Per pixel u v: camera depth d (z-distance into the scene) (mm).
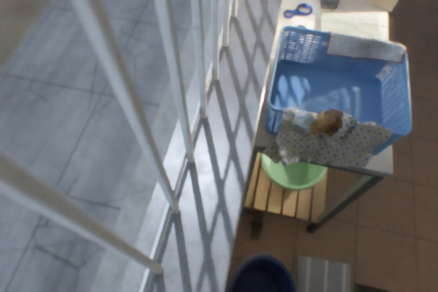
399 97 848
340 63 986
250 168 1063
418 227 1613
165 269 529
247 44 767
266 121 872
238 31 787
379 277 1500
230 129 656
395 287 1480
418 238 1589
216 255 541
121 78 233
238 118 669
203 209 578
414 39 2232
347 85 1000
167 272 527
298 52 987
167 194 475
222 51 755
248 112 676
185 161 600
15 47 143
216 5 537
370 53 916
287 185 1378
